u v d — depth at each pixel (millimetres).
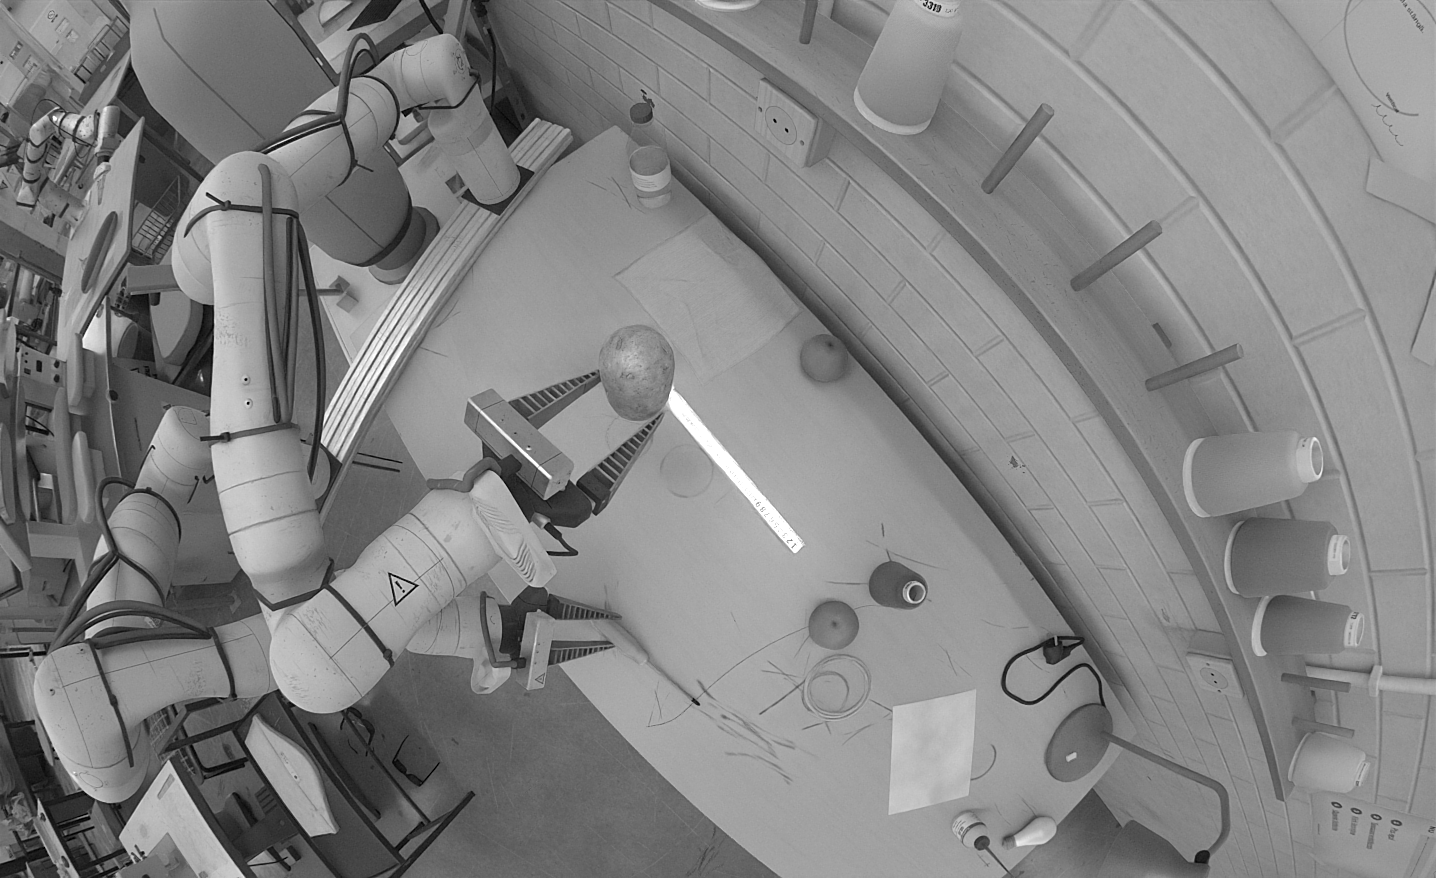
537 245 793
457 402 737
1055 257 294
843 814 612
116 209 855
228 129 390
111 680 123
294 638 203
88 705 94
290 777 817
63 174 930
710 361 752
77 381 620
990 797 610
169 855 456
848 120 313
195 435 388
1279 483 177
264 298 228
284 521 226
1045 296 287
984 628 674
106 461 666
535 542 314
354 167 359
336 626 226
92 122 571
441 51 460
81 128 538
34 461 529
